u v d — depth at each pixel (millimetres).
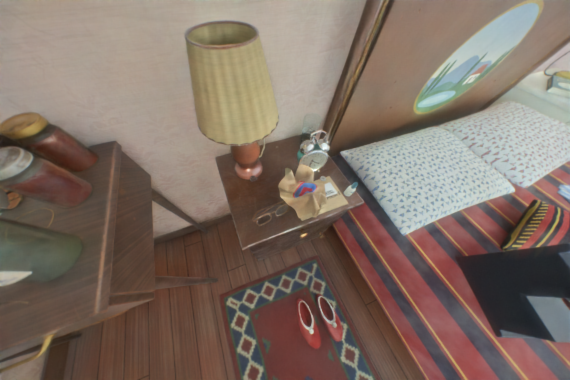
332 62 474
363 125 693
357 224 680
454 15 427
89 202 336
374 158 609
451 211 532
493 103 991
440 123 955
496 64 669
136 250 381
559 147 643
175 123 459
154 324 845
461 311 465
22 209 327
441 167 574
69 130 384
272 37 375
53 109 343
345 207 494
